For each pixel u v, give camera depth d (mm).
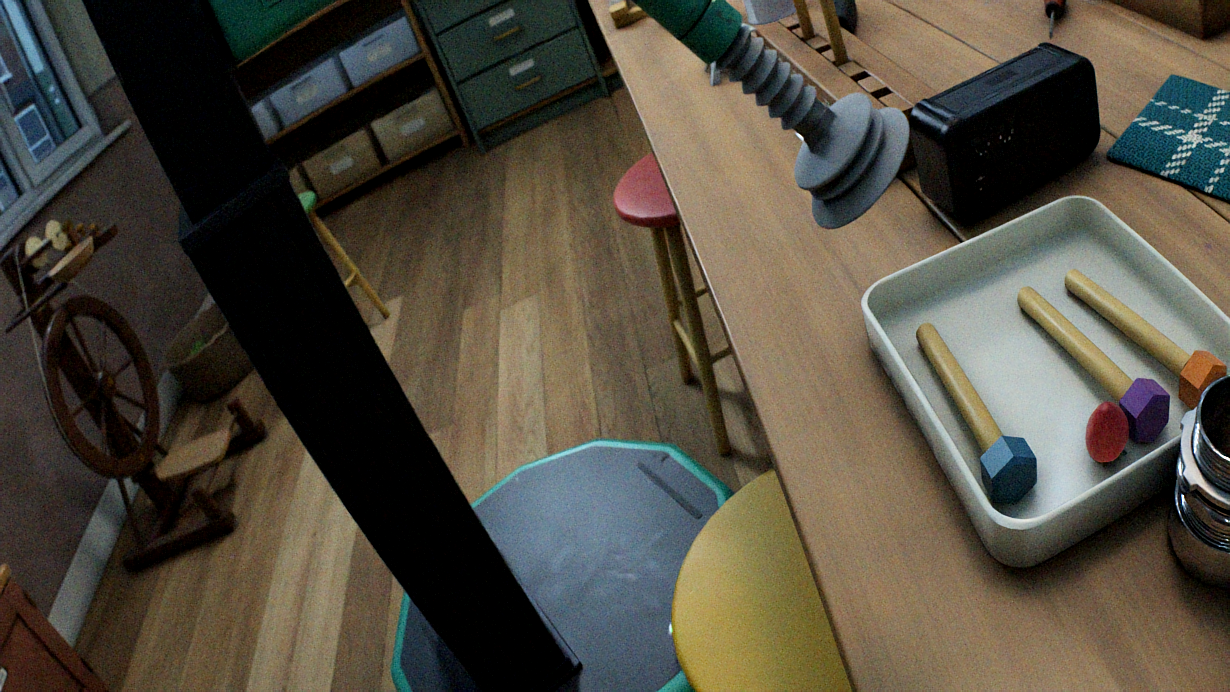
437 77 3527
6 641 1337
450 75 3317
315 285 691
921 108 489
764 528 751
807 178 248
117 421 2072
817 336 479
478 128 3444
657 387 1787
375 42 3430
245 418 2313
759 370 478
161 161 600
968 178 475
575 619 1046
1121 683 246
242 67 3750
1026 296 402
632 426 1721
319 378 718
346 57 3443
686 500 1132
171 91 586
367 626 1561
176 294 3104
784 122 243
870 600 331
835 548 360
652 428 1690
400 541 810
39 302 1678
